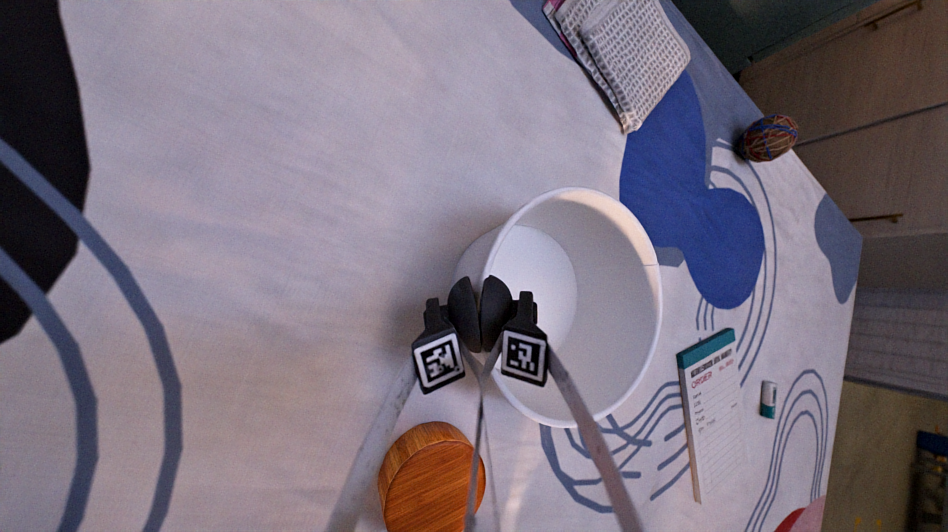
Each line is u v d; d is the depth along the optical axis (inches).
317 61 7.36
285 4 7.07
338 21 7.55
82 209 5.68
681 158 13.60
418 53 8.43
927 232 34.57
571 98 10.82
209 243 6.49
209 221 6.49
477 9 9.20
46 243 5.49
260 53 6.86
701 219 14.28
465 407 9.09
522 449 9.98
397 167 8.19
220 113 6.56
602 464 3.16
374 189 7.94
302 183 7.23
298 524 7.22
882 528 115.71
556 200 7.29
